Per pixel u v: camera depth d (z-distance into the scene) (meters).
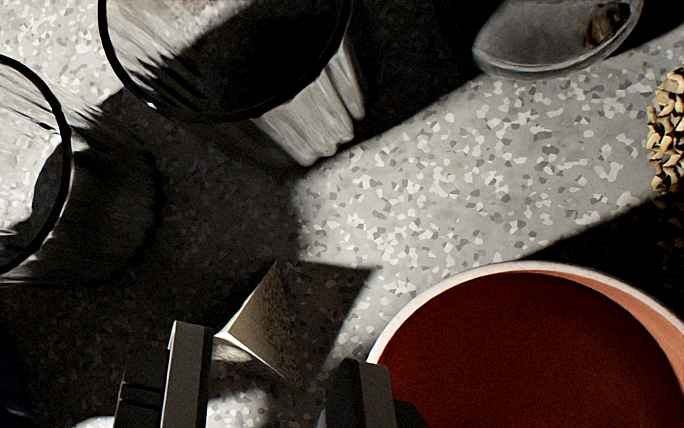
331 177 0.319
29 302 0.358
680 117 0.264
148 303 0.339
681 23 0.283
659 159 0.271
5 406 0.333
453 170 0.303
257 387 0.321
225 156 0.334
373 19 0.319
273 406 0.318
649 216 0.280
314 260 0.318
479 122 0.302
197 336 0.160
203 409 0.146
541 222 0.292
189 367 0.154
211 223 0.334
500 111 0.300
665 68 0.283
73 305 0.351
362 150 0.316
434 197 0.305
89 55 0.360
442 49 0.309
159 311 0.337
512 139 0.298
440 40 0.310
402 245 0.307
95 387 0.344
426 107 0.309
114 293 0.345
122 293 0.344
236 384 0.324
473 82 0.304
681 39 0.282
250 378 0.322
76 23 0.364
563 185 0.290
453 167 0.304
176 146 0.342
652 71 0.284
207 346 0.159
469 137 0.303
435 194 0.305
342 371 0.163
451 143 0.305
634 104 0.285
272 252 0.324
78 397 0.346
